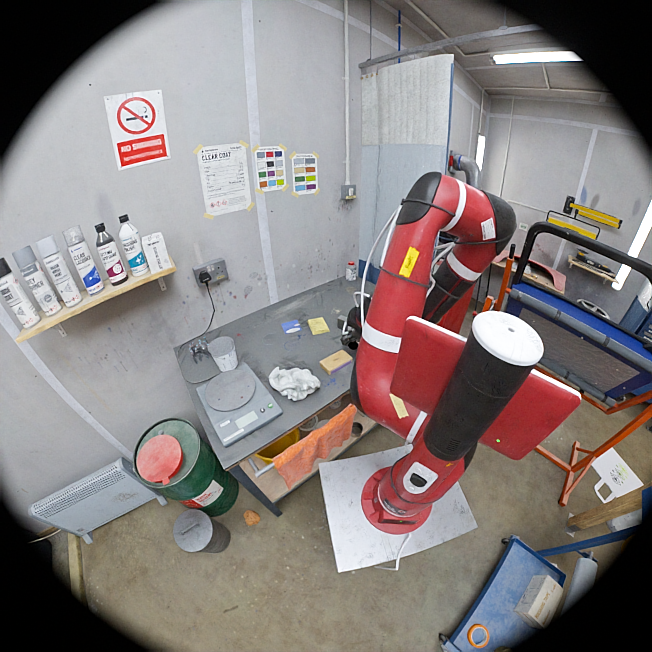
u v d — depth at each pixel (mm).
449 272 494
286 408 777
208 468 971
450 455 293
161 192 699
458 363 253
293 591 809
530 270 2137
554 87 1068
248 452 643
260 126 796
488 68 1158
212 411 705
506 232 357
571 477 1040
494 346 189
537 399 218
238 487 1274
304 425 1338
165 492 803
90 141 441
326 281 1511
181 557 879
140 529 953
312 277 1420
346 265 1508
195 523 849
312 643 598
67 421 732
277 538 1046
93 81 347
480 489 1189
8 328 460
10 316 457
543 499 1023
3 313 435
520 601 559
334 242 1400
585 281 1805
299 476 773
